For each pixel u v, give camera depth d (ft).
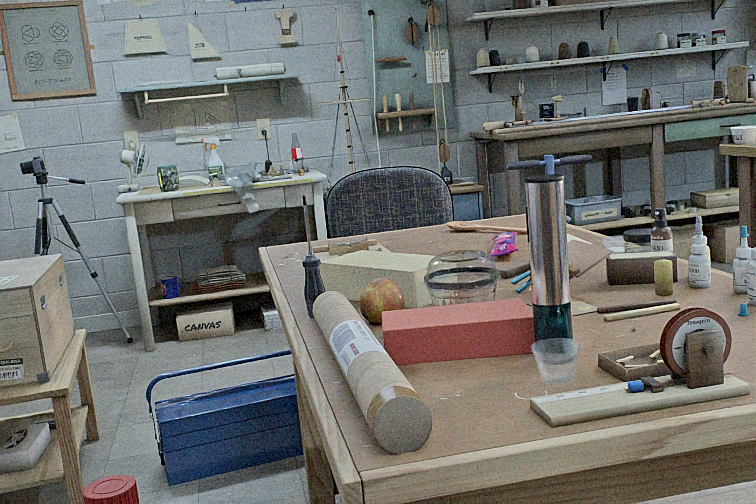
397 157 15.479
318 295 4.489
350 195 8.556
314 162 15.194
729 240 15.293
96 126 14.368
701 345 2.906
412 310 3.857
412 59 15.128
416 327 3.577
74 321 14.781
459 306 3.847
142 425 10.118
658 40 15.759
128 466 8.967
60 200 14.449
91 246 14.671
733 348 3.422
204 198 13.070
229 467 8.562
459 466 2.627
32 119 14.155
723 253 15.389
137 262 13.019
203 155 14.801
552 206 3.306
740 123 14.598
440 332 3.578
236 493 8.082
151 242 14.859
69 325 9.238
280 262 6.249
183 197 13.013
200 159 14.792
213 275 13.828
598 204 14.805
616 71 16.027
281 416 8.669
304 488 8.043
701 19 16.209
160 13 14.277
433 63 15.213
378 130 15.139
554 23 15.659
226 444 8.517
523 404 3.038
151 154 14.617
